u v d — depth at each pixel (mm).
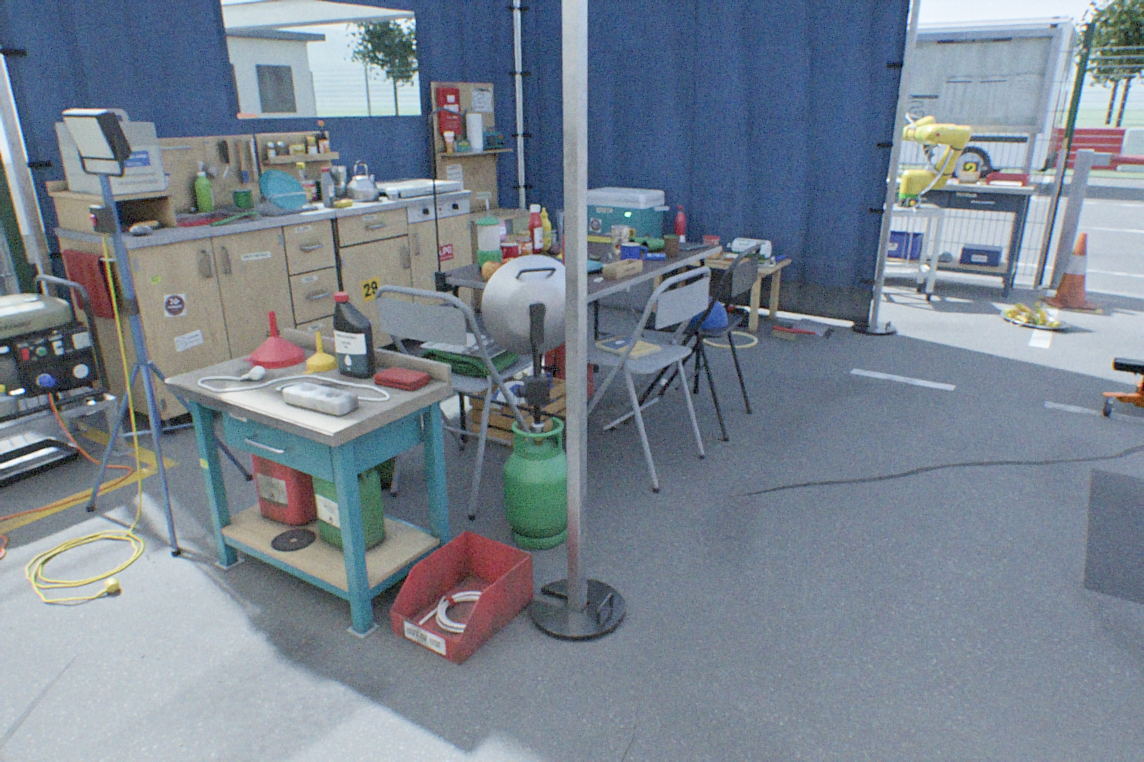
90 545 2531
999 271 5610
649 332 4834
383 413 1969
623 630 2122
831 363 4262
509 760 1705
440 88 4937
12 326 2808
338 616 2182
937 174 5358
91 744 1749
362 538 2032
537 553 2483
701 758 1710
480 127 5174
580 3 1646
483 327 4946
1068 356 4372
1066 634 2104
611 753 1723
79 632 2118
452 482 2944
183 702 1871
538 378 2383
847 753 1722
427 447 2221
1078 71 5353
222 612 2199
